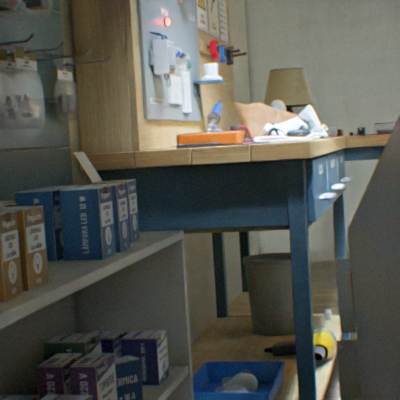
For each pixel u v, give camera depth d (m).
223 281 3.442
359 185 4.564
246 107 2.796
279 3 4.576
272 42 4.600
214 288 3.586
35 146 1.846
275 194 2.066
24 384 1.766
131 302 2.023
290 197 2.054
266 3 4.591
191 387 2.009
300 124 2.539
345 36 4.519
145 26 2.177
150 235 1.928
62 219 1.563
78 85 2.142
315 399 2.081
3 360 1.680
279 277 3.042
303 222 2.052
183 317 1.999
